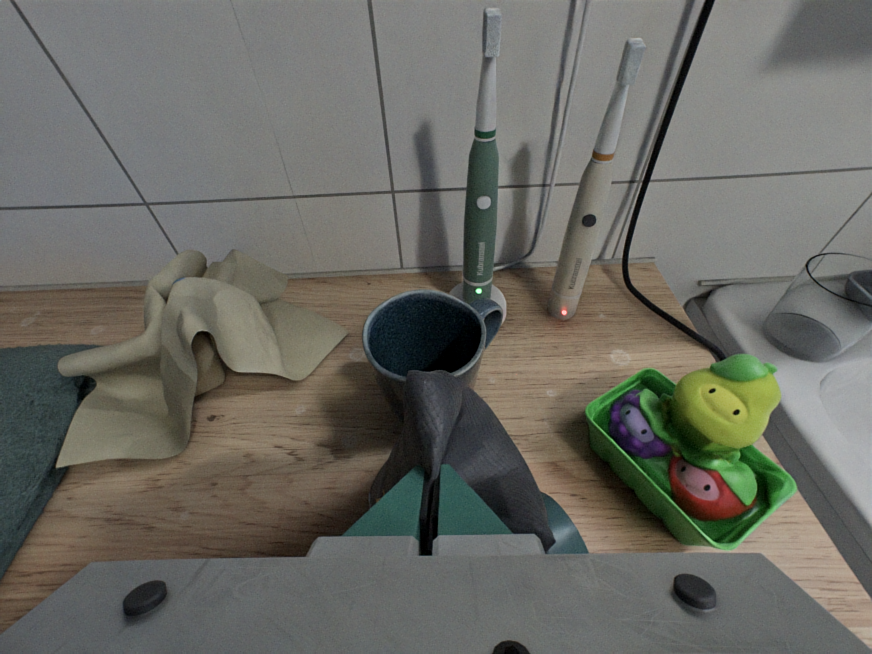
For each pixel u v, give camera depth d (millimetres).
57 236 436
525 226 446
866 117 373
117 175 389
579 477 311
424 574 76
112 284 480
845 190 426
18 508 296
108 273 475
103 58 320
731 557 78
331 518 297
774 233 463
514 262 473
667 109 347
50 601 73
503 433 175
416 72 332
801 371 417
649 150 387
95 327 437
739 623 64
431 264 481
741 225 453
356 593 72
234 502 307
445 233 449
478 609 67
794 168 406
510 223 442
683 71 324
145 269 472
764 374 235
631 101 354
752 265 497
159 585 73
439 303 319
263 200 412
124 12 300
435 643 61
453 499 120
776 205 436
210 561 81
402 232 447
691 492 258
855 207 442
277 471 322
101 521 301
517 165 394
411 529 105
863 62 341
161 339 315
